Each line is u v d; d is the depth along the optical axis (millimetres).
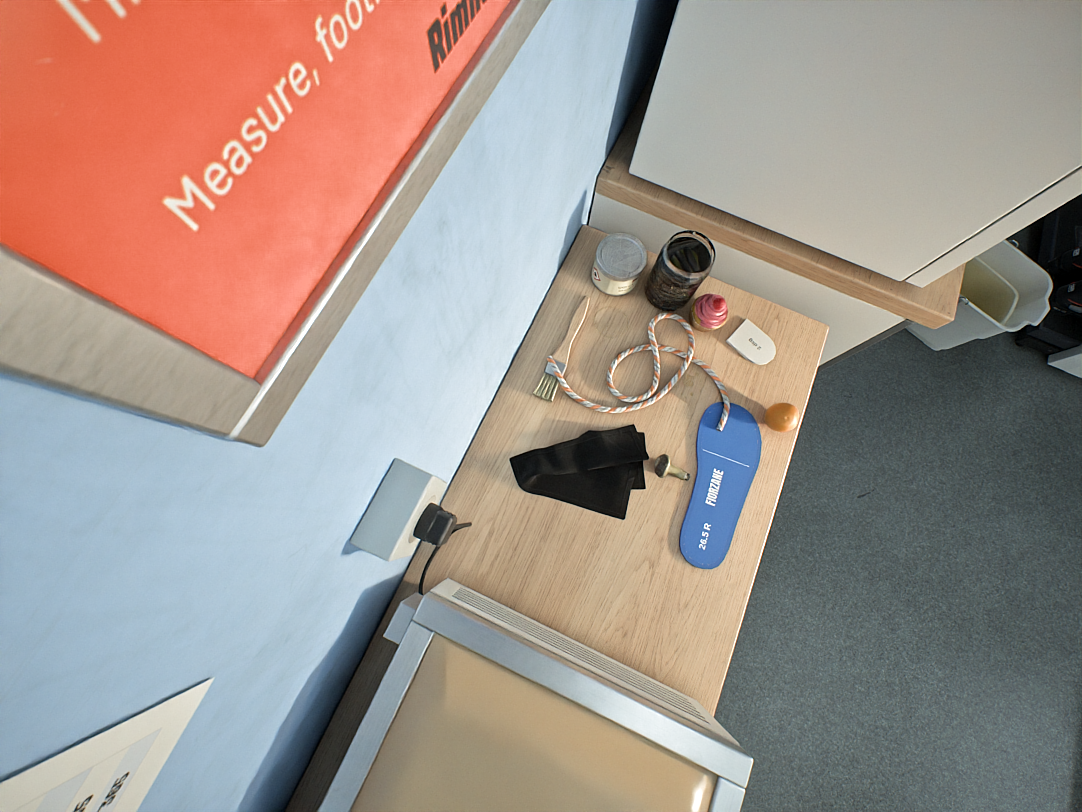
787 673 1407
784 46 519
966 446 1631
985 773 1354
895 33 468
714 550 705
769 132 614
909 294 756
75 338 114
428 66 211
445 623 504
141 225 123
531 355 785
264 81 139
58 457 135
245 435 190
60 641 163
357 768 464
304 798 601
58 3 91
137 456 160
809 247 773
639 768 459
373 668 646
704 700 651
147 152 117
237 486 221
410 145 224
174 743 261
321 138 169
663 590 689
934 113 515
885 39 475
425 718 450
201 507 203
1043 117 477
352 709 631
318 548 344
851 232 698
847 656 1427
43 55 92
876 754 1356
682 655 666
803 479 1575
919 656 1435
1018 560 1529
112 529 164
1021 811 1332
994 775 1354
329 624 449
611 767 450
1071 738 1389
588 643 665
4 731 157
